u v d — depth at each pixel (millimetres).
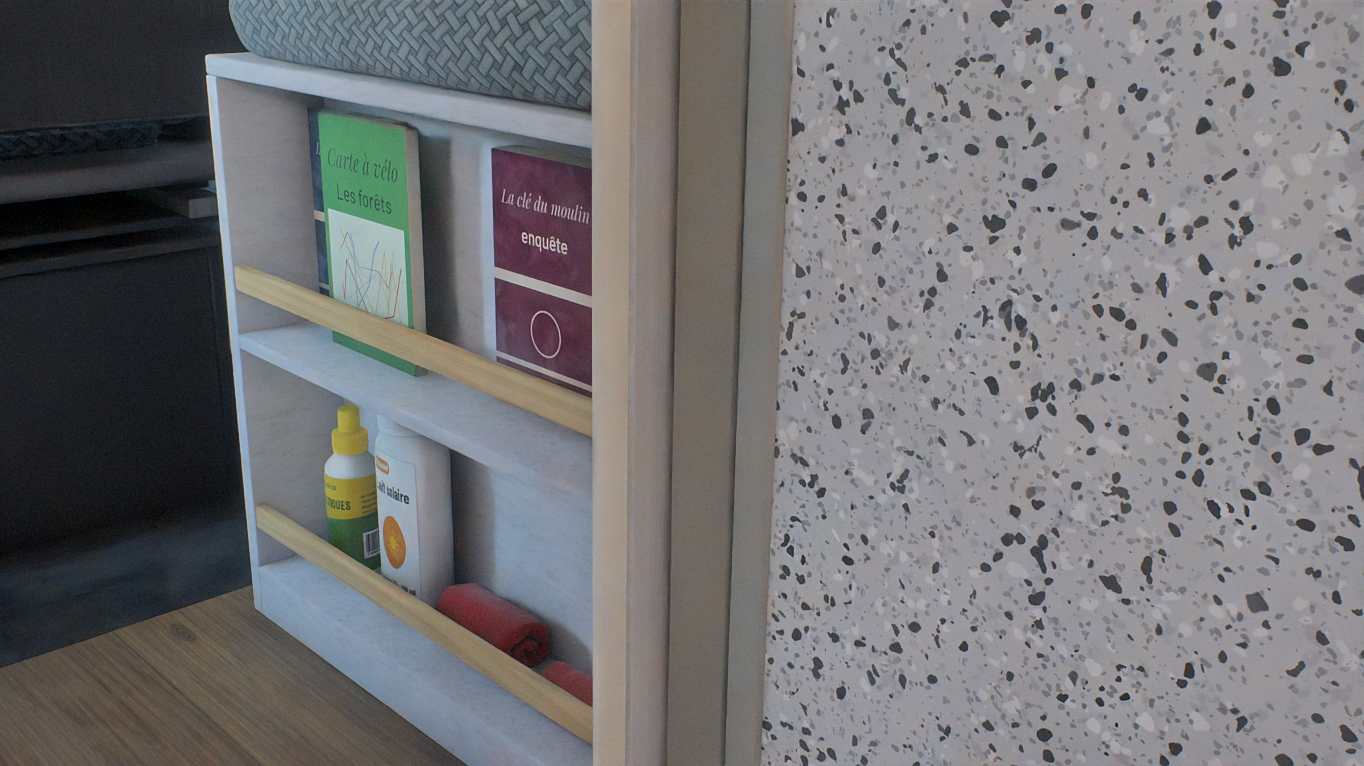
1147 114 421
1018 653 501
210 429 1343
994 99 459
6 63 1051
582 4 695
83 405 1248
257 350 1040
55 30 1068
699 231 582
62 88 1087
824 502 557
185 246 1269
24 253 1199
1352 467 399
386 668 996
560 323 859
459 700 936
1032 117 450
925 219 490
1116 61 425
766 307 554
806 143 524
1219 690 445
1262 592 427
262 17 927
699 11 555
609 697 653
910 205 494
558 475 799
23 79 1064
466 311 979
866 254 514
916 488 520
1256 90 396
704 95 563
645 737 672
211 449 1349
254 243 1050
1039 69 445
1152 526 450
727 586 618
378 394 930
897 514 530
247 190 1035
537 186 846
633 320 596
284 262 1072
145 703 1006
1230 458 425
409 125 982
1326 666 417
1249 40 394
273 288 1001
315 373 979
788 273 545
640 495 626
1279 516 418
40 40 1063
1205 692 449
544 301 866
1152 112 420
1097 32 428
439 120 953
